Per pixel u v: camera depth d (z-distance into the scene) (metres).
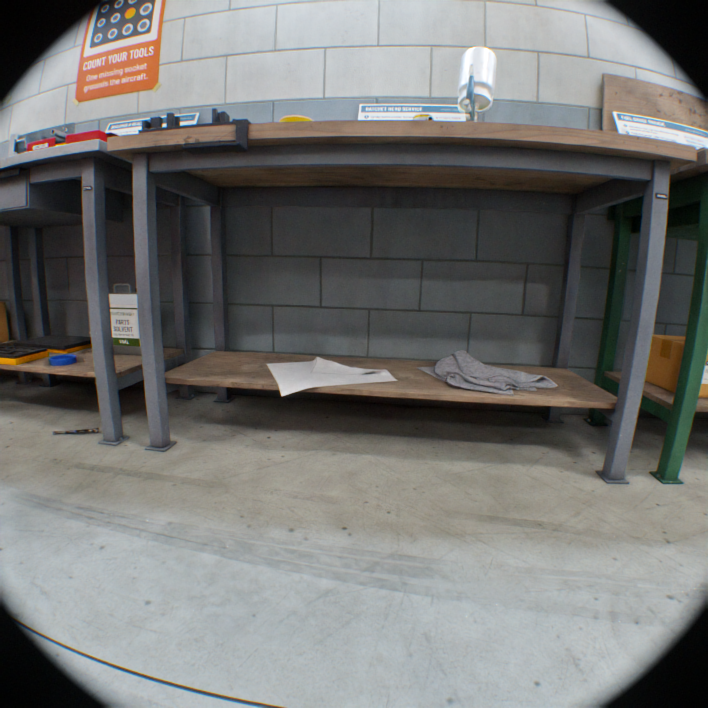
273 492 0.927
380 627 0.557
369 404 1.592
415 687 0.457
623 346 1.445
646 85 1.198
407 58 1.318
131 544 0.706
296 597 0.611
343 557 0.713
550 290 1.435
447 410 1.548
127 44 1.398
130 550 0.689
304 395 1.631
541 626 0.548
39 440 1.114
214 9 1.340
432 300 1.492
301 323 1.568
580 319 1.444
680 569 0.636
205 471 1.011
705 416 1.459
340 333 1.558
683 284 1.368
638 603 0.571
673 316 1.397
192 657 0.483
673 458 0.958
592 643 0.505
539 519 0.834
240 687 0.446
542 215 1.383
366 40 1.318
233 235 1.523
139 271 1.013
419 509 0.875
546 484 0.986
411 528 0.806
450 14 1.265
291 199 1.389
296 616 0.572
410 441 1.244
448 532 0.793
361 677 0.472
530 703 0.420
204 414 1.423
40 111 1.494
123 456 1.062
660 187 0.828
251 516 0.828
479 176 1.147
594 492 0.940
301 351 1.592
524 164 0.867
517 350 1.496
